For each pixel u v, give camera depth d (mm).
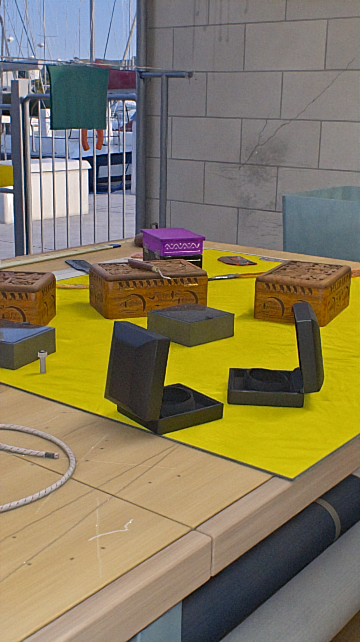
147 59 4348
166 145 4180
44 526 745
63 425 979
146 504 789
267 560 1592
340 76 3690
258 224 4116
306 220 3213
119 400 955
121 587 654
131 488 822
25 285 1353
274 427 981
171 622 814
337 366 1219
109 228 4946
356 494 1884
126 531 739
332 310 1475
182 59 4208
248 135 4051
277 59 3870
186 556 705
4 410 1023
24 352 1184
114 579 667
